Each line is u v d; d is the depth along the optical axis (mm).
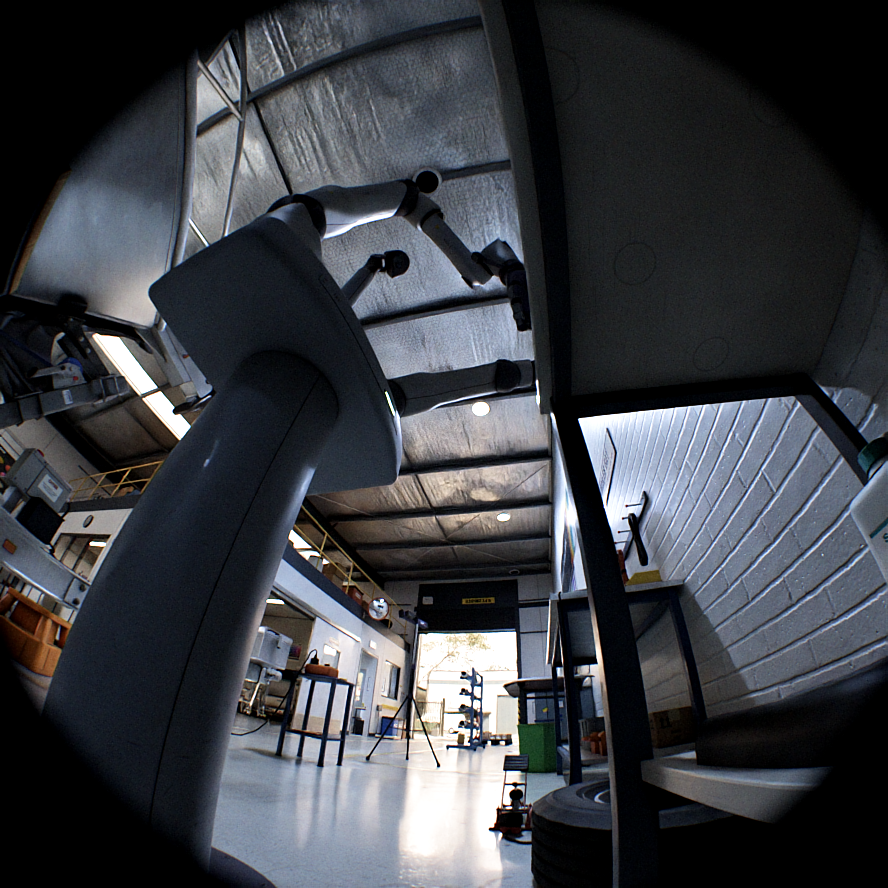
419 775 1883
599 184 370
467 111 2878
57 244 845
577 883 302
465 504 8645
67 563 6233
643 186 363
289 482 365
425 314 4786
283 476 356
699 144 304
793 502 642
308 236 442
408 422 6578
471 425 6575
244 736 2255
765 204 338
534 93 274
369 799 1068
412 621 3514
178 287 360
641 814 208
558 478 6338
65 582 1009
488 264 755
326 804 886
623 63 248
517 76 280
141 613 196
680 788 152
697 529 1180
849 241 330
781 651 644
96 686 147
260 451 339
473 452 7159
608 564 396
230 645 243
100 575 207
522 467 7444
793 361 521
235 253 335
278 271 356
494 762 2964
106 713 140
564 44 242
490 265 753
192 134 964
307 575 6180
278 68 2349
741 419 841
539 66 250
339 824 699
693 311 486
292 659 7532
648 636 1772
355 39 2203
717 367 557
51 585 931
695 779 136
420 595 11767
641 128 307
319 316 401
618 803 222
